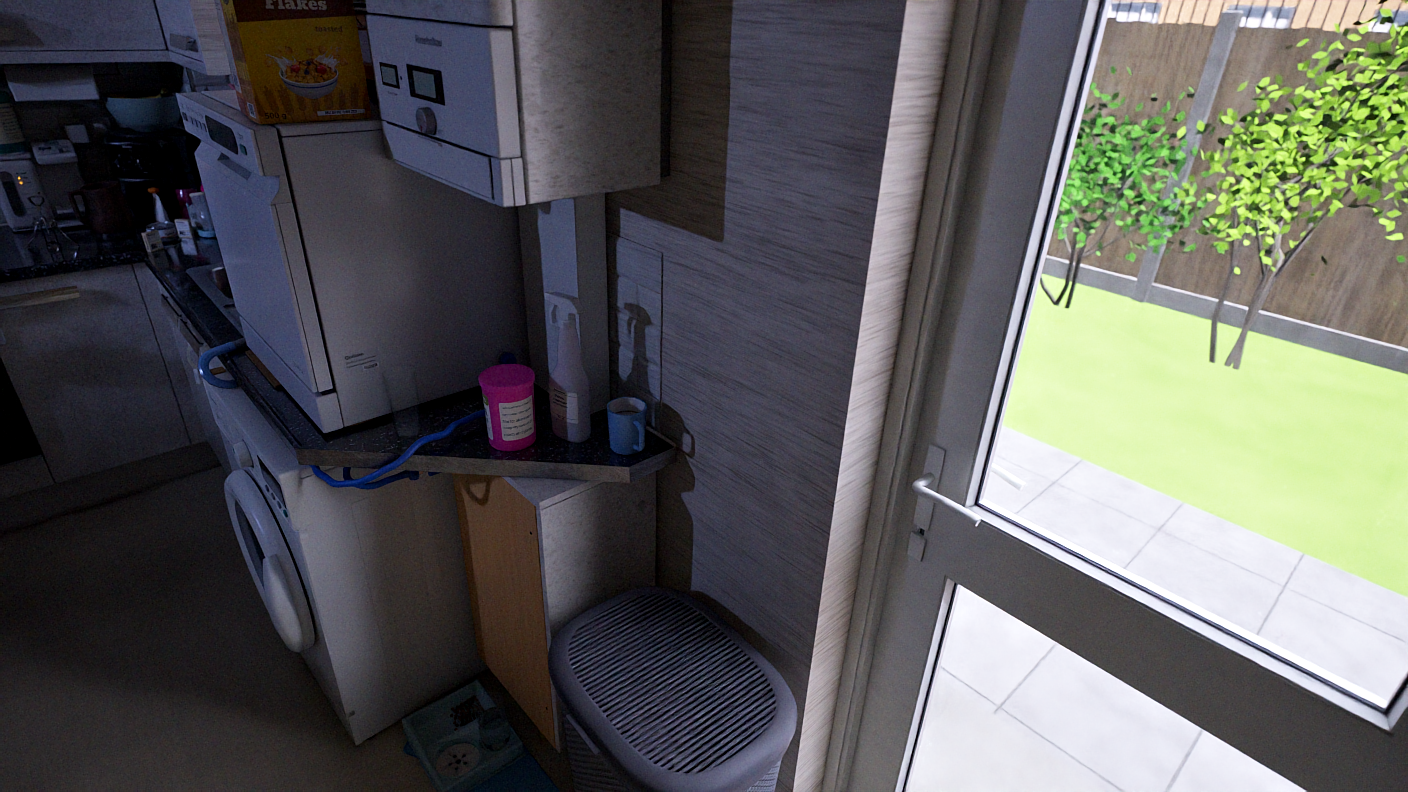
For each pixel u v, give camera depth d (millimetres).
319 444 1496
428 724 1963
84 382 2536
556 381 1492
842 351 1154
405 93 1251
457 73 1102
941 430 1250
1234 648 1009
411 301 1535
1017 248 1064
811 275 1155
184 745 1897
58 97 2507
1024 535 1204
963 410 1207
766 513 1408
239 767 1851
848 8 976
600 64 1141
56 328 2432
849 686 1557
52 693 2017
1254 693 1002
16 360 2392
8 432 2430
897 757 1573
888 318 1162
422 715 1955
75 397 2534
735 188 1221
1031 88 987
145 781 1808
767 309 1248
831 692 1563
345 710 1831
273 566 1664
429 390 1638
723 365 1374
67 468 2593
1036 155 1007
